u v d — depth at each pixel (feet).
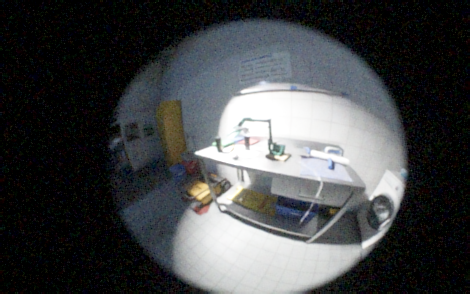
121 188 2.713
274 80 2.461
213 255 1.755
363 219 1.855
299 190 1.470
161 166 7.344
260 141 3.506
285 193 1.618
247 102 3.196
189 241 2.018
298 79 2.142
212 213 3.499
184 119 5.390
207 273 1.059
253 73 2.566
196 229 2.596
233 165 1.859
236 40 1.901
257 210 3.037
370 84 0.953
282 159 1.845
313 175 1.349
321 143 2.595
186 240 2.014
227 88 3.246
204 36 1.889
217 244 2.191
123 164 6.817
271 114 3.039
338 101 1.899
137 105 4.315
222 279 0.973
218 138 2.206
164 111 4.052
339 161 1.634
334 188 1.150
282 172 1.483
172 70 4.249
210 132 4.625
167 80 5.074
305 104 2.433
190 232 2.394
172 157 5.445
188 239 2.082
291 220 2.621
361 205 2.460
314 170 1.496
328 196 1.264
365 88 1.158
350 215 2.640
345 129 2.132
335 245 1.667
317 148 2.712
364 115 1.597
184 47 2.656
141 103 4.707
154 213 2.559
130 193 2.869
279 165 1.712
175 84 4.654
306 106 2.447
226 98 3.466
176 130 5.336
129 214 1.573
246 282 0.972
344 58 0.966
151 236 1.432
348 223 2.310
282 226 2.441
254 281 1.017
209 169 5.996
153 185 4.463
